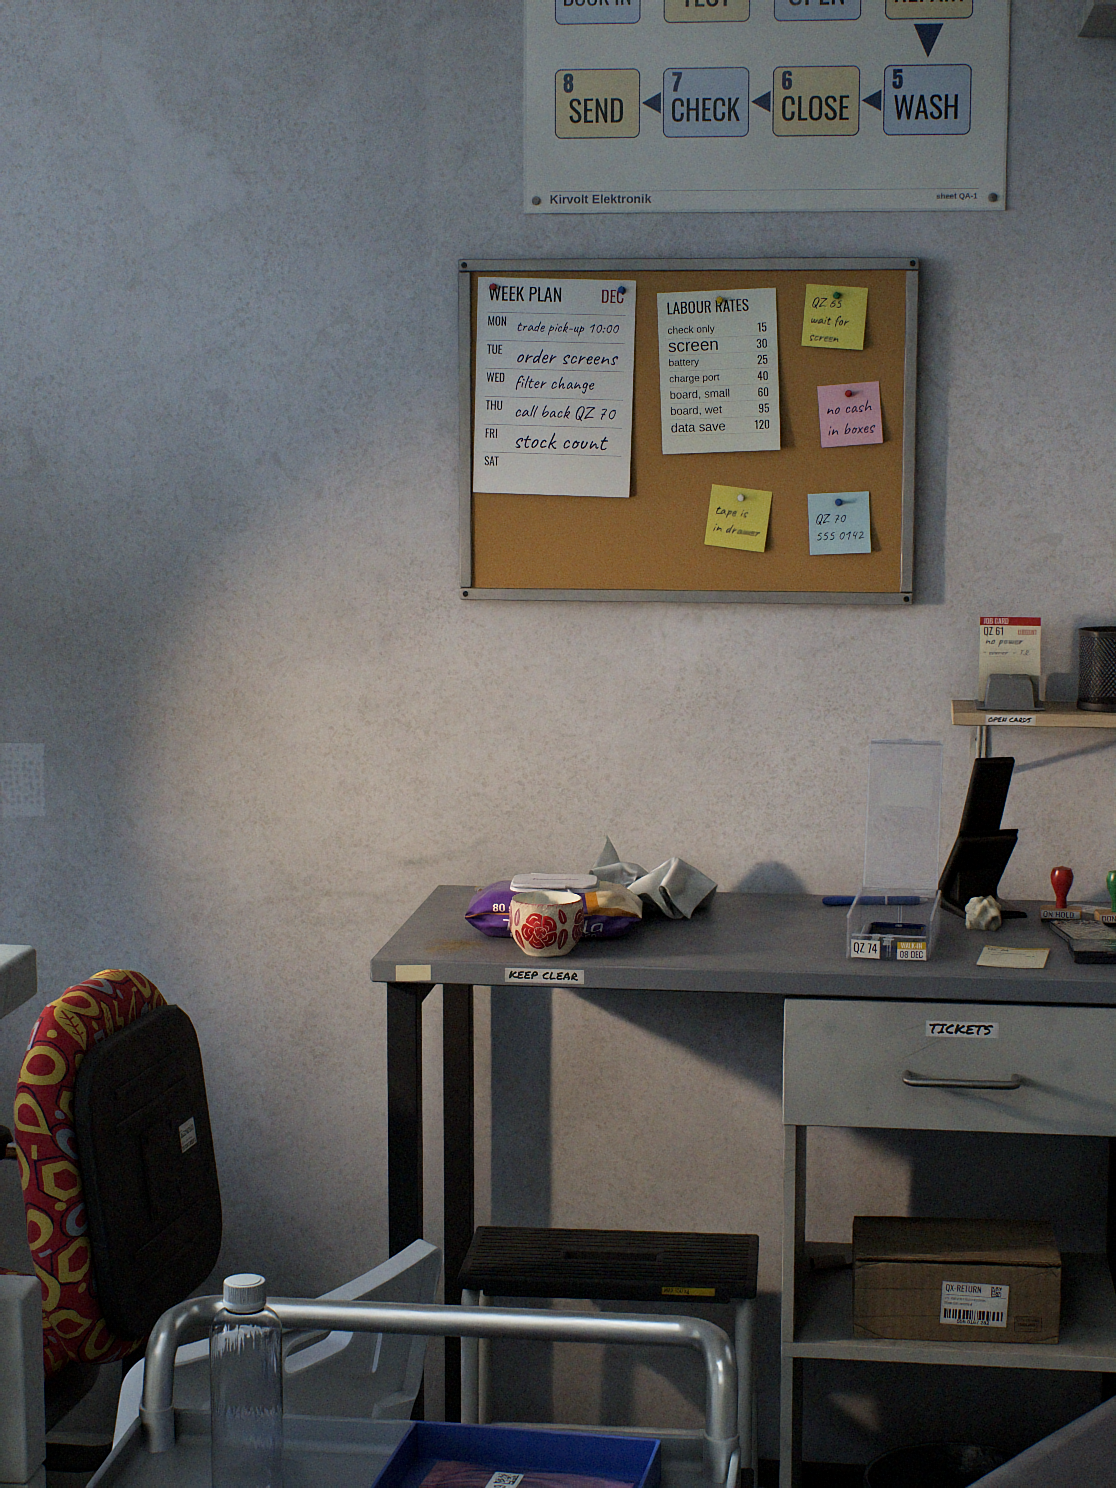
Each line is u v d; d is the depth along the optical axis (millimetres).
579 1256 3362
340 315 3412
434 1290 2338
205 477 3464
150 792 3532
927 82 3277
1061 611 3348
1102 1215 3447
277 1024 3554
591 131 3337
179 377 3450
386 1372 2322
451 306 3393
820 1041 2989
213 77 3391
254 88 3387
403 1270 2257
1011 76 3267
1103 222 3276
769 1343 3527
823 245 3323
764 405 3338
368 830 3501
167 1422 1877
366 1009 3535
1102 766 3368
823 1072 2993
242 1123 3579
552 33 3327
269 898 3531
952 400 3329
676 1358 3547
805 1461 3494
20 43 3417
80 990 2870
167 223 3425
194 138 3405
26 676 3532
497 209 3368
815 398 3334
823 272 3312
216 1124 3584
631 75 3321
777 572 3370
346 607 3464
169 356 3448
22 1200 3634
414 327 3402
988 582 3354
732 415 3345
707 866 3450
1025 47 3260
